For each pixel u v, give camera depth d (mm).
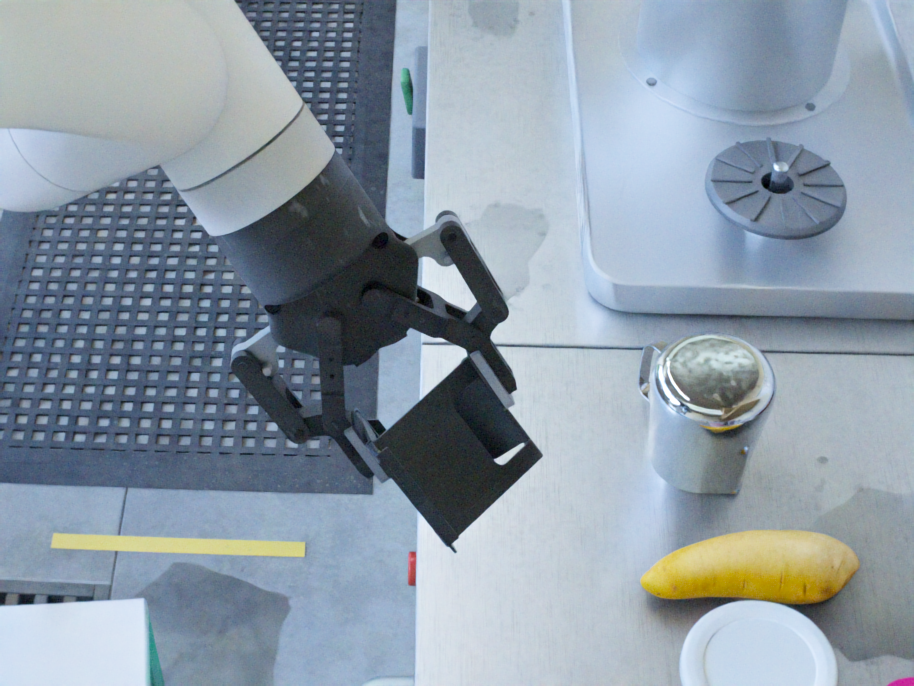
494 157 1322
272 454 2252
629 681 989
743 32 1304
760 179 1249
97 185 703
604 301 1200
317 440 2278
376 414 2315
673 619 1021
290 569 2126
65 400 2305
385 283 818
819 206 1230
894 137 1354
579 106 1320
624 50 1414
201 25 675
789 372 1171
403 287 820
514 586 1035
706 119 1357
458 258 817
